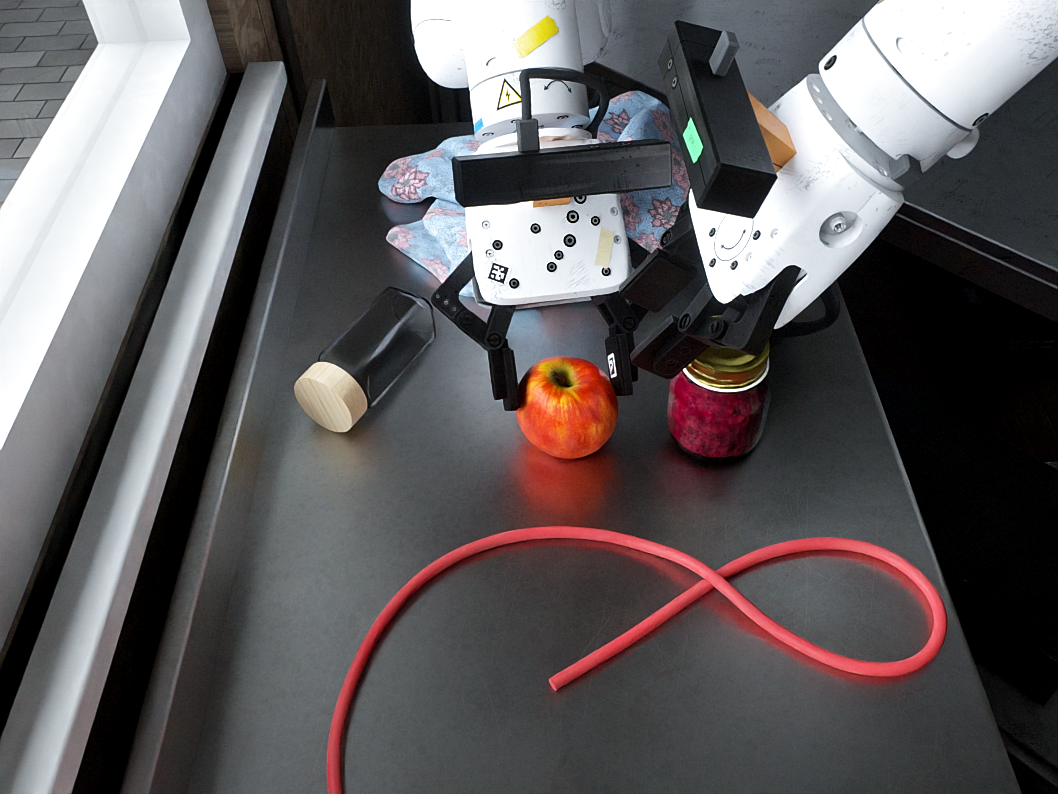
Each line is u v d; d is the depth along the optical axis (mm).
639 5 1230
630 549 601
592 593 580
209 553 552
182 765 501
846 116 485
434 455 658
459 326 620
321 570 598
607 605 575
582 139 613
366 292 776
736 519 614
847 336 723
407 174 834
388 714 533
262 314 687
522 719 528
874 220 473
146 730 478
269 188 886
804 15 1197
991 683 1325
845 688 534
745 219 503
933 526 1383
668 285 596
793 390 688
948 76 428
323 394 649
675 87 487
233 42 803
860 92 448
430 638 564
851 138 468
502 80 596
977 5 411
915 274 1973
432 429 674
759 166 431
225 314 750
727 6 1220
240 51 813
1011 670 1307
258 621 575
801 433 660
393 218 842
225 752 521
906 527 605
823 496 624
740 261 499
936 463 1460
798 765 506
